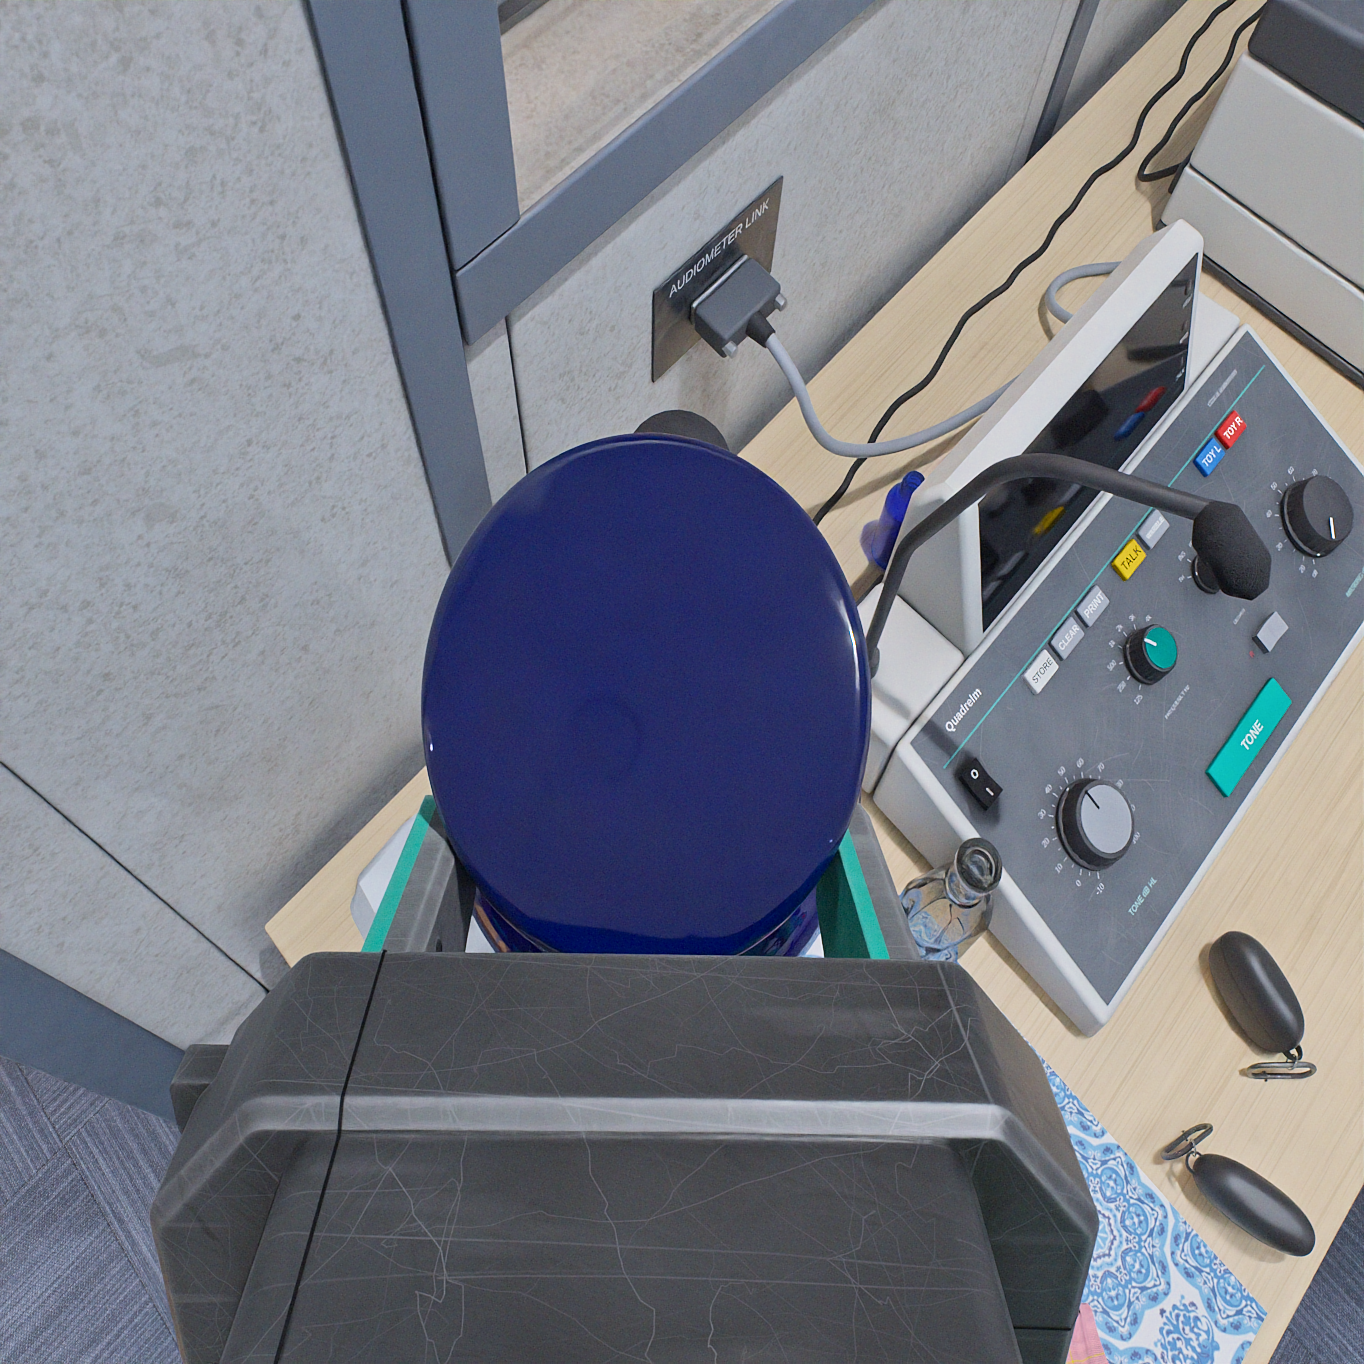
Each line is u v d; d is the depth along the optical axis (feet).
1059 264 3.063
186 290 1.310
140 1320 4.163
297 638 1.886
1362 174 2.633
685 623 0.626
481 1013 0.433
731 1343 0.336
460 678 0.620
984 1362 0.334
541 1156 0.390
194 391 1.407
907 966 0.463
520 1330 0.338
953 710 2.233
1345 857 2.434
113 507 1.415
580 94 1.839
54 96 1.072
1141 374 2.341
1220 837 2.302
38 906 1.771
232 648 1.767
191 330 1.348
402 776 2.505
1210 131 2.832
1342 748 2.534
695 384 2.495
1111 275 2.380
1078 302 3.013
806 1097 0.404
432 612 2.180
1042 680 2.277
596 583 0.630
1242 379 2.595
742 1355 0.333
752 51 1.883
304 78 1.266
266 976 2.571
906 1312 0.346
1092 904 2.201
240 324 1.401
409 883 0.574
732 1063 0.416
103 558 1.452
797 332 2.773
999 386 2.894
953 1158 0.398
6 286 1.142
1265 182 2.802
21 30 1.023
